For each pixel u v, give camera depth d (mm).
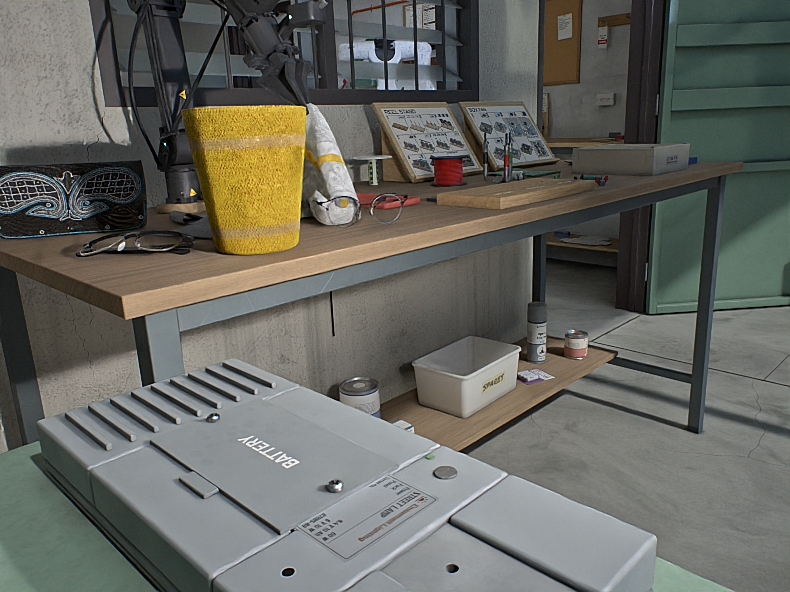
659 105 3002
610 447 1978
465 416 1757
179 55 1158
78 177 979
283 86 967
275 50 945
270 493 365
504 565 310
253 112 719
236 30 6831
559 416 2193
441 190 1423
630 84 3078
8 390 1211
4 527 428
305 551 319
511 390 1929
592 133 4204
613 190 1301
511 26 2135
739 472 1818
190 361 1473
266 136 734
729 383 2406
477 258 2200
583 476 1825
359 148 1740
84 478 417
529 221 1097
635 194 1375
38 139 1181
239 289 703
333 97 1650
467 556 317
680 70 2971
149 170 1337
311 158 1012
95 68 1232
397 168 1671
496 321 2342
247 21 951
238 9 945
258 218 764
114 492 381
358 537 328
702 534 1559
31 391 1148
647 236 3177
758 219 3198
